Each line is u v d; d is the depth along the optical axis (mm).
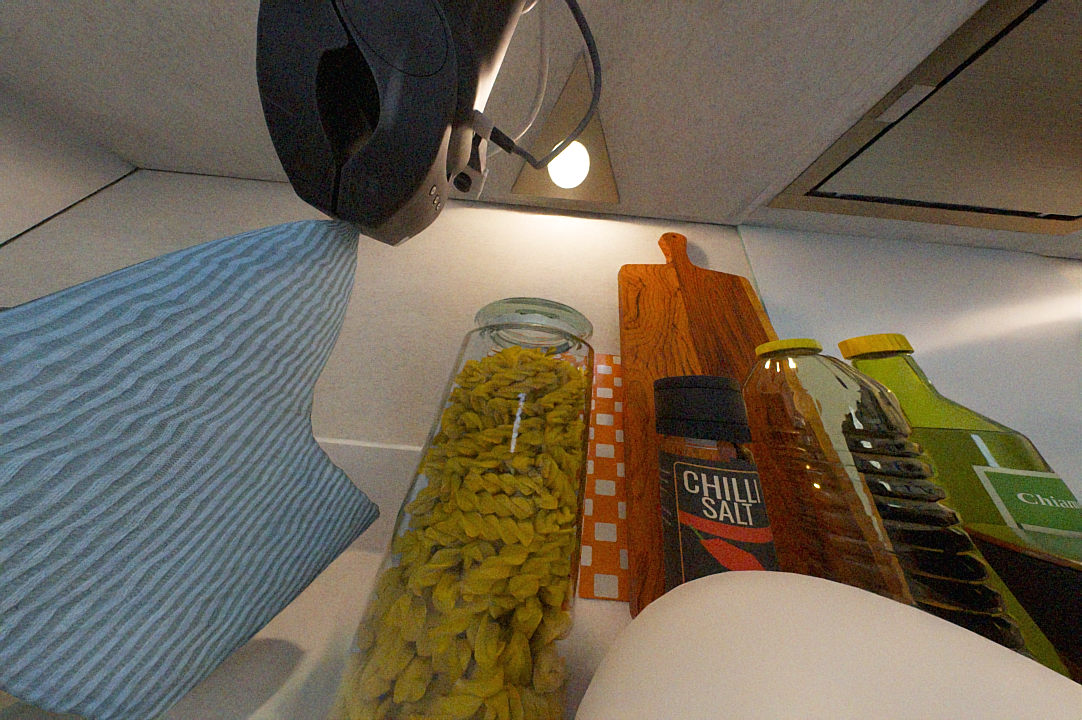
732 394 140
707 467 125
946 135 286
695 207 411
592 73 264
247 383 88
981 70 235
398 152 106
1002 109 260
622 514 200
